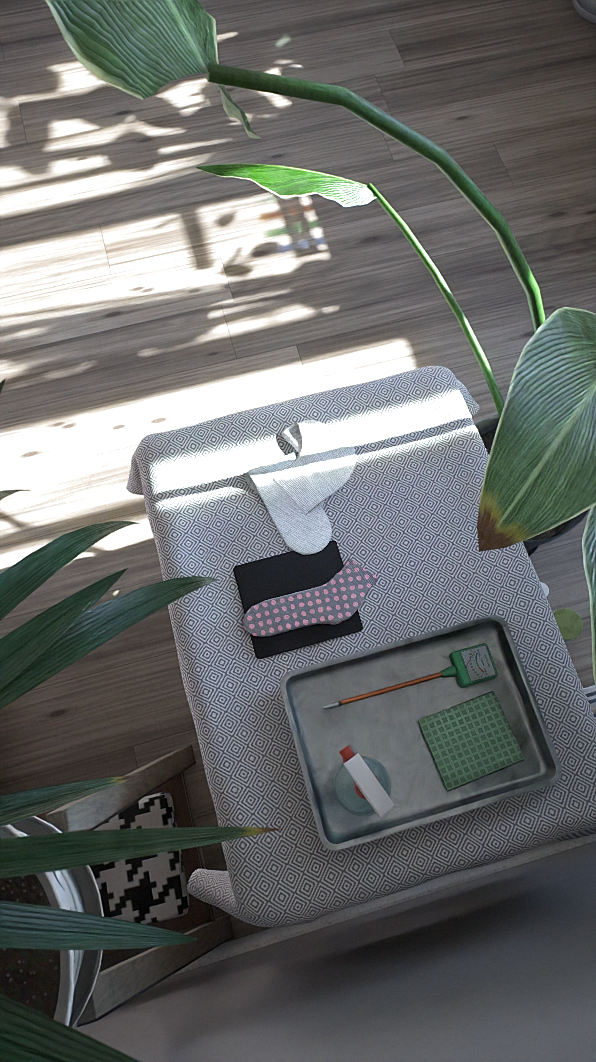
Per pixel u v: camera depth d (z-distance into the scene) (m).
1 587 0.580
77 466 1.862
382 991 0.968
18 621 1.723
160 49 0.513
